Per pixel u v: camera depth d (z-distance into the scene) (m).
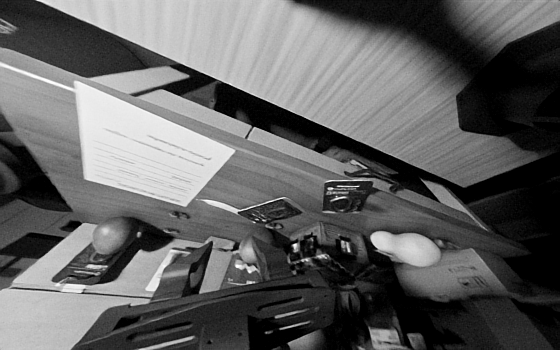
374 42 0.242
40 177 0.935
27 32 0.492
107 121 0.184
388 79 0.278
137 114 0.176
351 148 0.717
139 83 0.252
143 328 0.098
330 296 0.131
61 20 0.626
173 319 0.102
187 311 0.103
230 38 0.246
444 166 0.425
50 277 0.335
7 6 0.670
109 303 0.344
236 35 0.243
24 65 0.154
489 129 0.331
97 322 0.104
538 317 2.275
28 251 1.261
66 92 0.161
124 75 0.250
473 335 2.640
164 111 0.195
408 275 0.520
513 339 2.674
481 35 0.231
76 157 0.233
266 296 0.116
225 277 0.451
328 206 0.301
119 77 0.241
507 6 0.209
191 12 0.226
